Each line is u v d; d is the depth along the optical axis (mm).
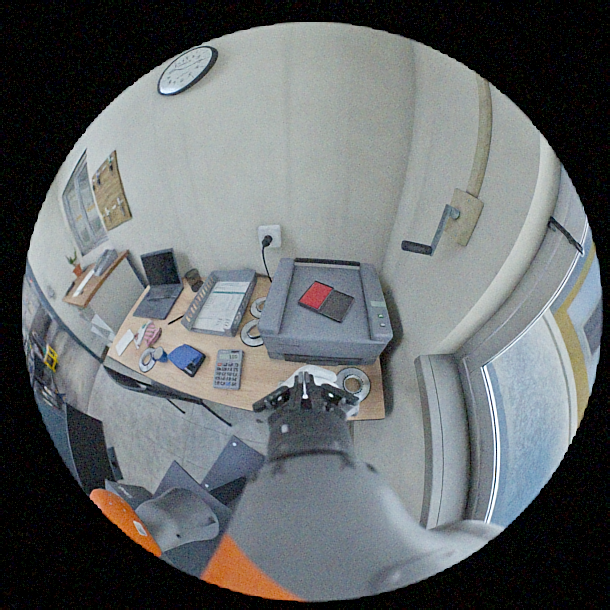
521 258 133
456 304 282
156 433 833
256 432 996
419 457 286
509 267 154
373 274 583
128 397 954
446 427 252
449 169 228
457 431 239
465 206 195
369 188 508
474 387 269
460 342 324
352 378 549
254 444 939
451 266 295
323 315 503
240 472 783
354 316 506
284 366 575
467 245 237
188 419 982
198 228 654
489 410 201
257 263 810
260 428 1017
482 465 145
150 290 799
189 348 557
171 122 234
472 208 181
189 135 315
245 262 808
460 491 138
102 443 436
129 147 223
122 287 706
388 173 452
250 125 337
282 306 490
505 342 202
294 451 93
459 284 272
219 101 230
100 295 522
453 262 287
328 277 617
